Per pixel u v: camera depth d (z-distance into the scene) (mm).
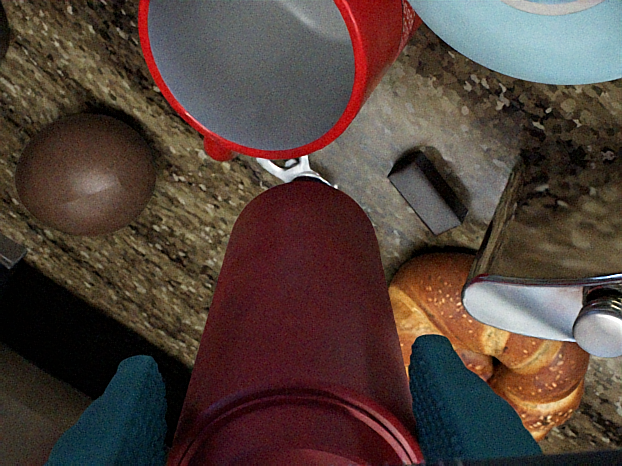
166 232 504
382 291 256
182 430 184
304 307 213
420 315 429
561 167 383
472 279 336
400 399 193
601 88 365
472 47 286
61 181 428
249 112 343
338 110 328
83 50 454
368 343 206
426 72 390
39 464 422
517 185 378
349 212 304
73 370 612
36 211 448
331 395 178
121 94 460
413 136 410
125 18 433
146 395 170
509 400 441
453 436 143
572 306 324
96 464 139
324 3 386
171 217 496
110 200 432
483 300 338
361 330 211
